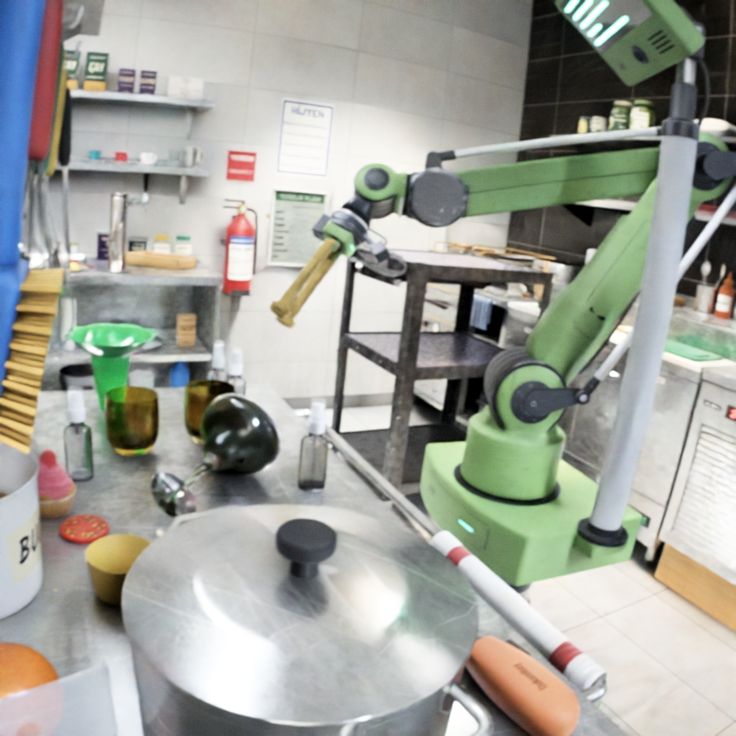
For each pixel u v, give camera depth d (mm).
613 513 910
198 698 276
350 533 434
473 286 2920
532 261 3548
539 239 3677
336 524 449
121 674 439
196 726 287
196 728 288
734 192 874
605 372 960
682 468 2007
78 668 435
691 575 1995
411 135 3461
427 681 305
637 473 2193
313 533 366
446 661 322
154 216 2971
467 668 486
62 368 2665
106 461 809
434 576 399
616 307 977
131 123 2790
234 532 418
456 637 342
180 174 2800
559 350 997
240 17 2860
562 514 994
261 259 3283
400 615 347
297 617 333
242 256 3062
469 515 1019
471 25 3423
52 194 2718
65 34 809
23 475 551
